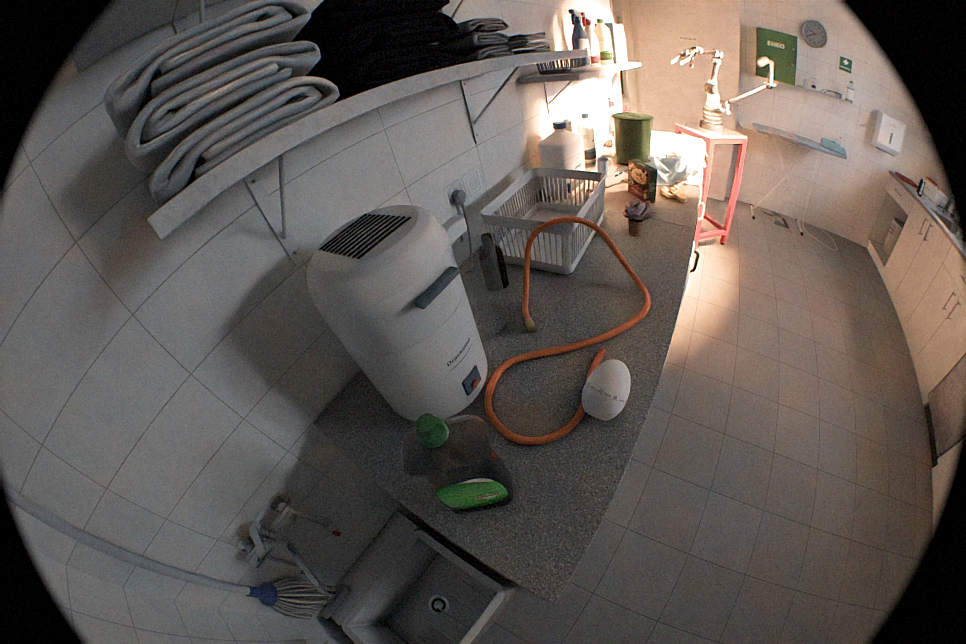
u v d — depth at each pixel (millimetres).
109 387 288
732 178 2372
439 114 685
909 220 860
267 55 207
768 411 1192
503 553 426
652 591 886
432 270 408
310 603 667
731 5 1119
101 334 267
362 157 574
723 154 2179
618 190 1098
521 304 782
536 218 1046
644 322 659
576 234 756
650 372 575
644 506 1128
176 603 378
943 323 542
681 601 817
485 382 653
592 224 691
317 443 703
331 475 765
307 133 228
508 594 869
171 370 385
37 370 169
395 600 990
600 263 824
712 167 2344
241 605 554
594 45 952
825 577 581
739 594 738
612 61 1120
